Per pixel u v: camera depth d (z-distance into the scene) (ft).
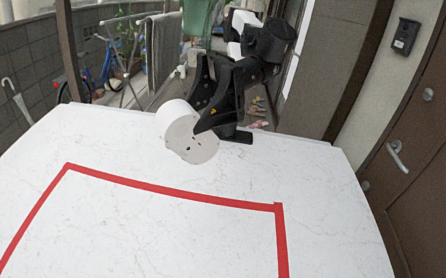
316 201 1.813
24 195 1.256
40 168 1.537
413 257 1.246
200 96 1.148
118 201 1.501
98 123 2.264
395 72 1.895
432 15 1.197
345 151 2.921
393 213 1.702
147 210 1.496
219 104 1.015
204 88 1.135
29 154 1.627
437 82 1.276
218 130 2.450
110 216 1.377
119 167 1.788
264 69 1.091
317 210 1.727
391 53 1.948
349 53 2.584
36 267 0.867
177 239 1.353
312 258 1.341
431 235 1.129
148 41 4.733
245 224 1.541
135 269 1.110
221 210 1.618
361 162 2.469
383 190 1.950
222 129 2.304
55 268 0.925
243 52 1.229
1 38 2.785
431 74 1.347
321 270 1.260
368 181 2.265
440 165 1.205
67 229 1.182
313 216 1.669
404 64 1.730
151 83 5.766
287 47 0.930
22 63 3.771
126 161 1.866
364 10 2.125
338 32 2.903
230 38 1.871
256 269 1.249
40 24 3.976
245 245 1.394
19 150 1.626
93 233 1.228
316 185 1.986
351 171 2.243
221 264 1.253
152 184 1.709
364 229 1.577
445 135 1.164
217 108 1.023
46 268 0.896
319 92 3.578
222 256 1.302
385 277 1.171
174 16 5.688
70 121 2.204
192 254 1.281
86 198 1.443
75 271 0.967
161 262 1.191
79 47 6.231
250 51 1.219
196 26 7.729
